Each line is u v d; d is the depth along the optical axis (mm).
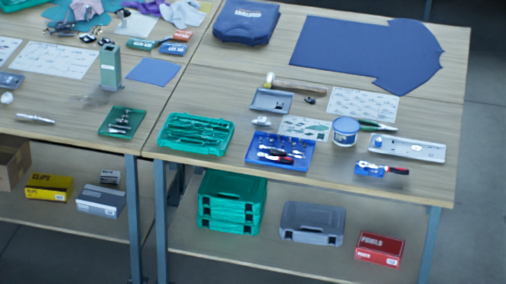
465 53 4612
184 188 4997
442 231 4791
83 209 4491
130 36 4658
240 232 4395
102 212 4466
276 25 4782
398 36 4717
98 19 4778
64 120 4080
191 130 4003
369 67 4478
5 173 4532
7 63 4432
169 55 4526
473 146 5374
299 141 3970
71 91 4259
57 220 4449
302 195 4643
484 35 6379
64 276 4467
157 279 4462
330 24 4795
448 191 3763
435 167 3885
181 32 4670
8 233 4695
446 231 4792
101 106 4171
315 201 4609
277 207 4566
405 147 3984
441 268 4577
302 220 4399
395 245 4268
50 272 4486
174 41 4631
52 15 4797
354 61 4518
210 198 4316
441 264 4599
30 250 4602
